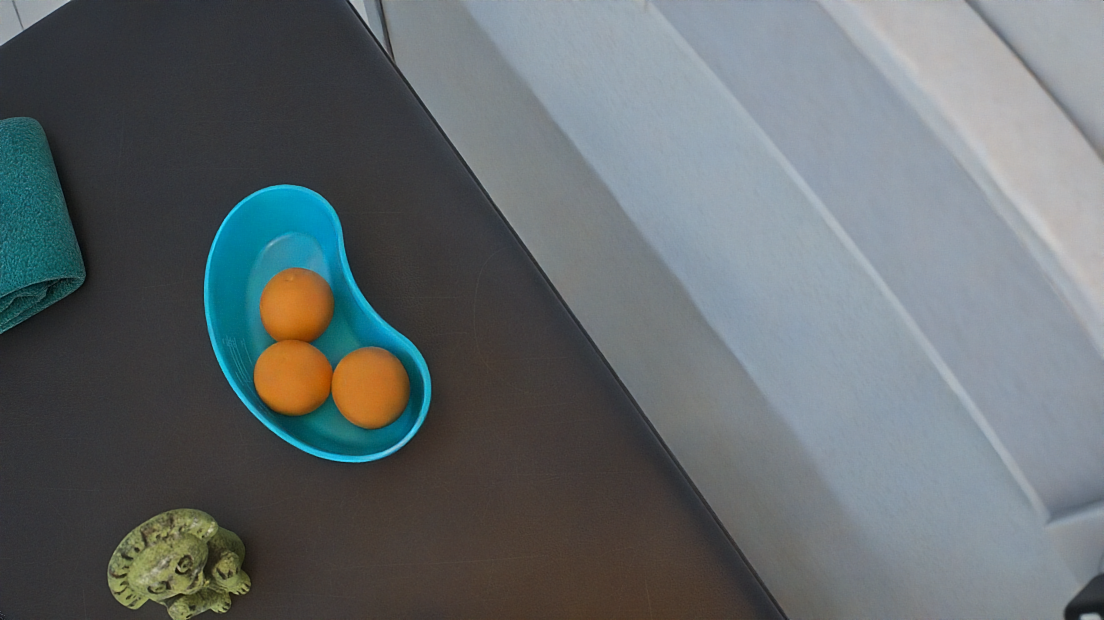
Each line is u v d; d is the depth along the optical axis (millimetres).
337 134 683
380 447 600
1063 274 266
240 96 696
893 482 583
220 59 708
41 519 585
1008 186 272
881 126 313
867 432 581
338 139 682
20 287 596
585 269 976
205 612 570
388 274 647
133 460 602
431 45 1020
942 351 356
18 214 612
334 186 668
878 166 329
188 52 711
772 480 807
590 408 619
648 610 577
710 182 591
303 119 688
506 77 846
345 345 627
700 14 381
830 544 758
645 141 648
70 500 590
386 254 651
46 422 608
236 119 688
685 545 591
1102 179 272
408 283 644
